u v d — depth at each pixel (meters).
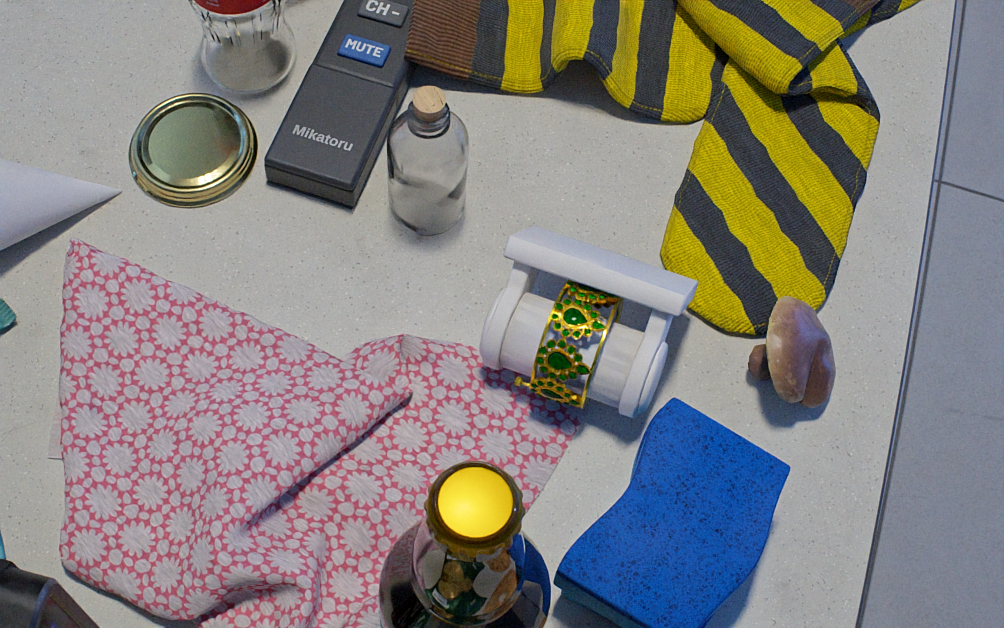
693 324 0.735
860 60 0.816
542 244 0.682
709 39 0.805
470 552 0.446
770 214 0.757
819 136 0.781
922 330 1.573
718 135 0.776
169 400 0.692
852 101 0.787
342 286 0.732
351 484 0.669
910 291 0.752
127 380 0.697
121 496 0.664
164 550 0.649
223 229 0.741
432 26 0.771
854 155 0.776
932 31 0.830
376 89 0.757
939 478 1.497
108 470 0.670
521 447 0.699
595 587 0.617
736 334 0.734
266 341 0.705
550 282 0.740
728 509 0.636
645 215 0.761
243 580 0.631
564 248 0.689
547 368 0.669
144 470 0.671
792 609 0.672
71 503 0.657
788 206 0.760
